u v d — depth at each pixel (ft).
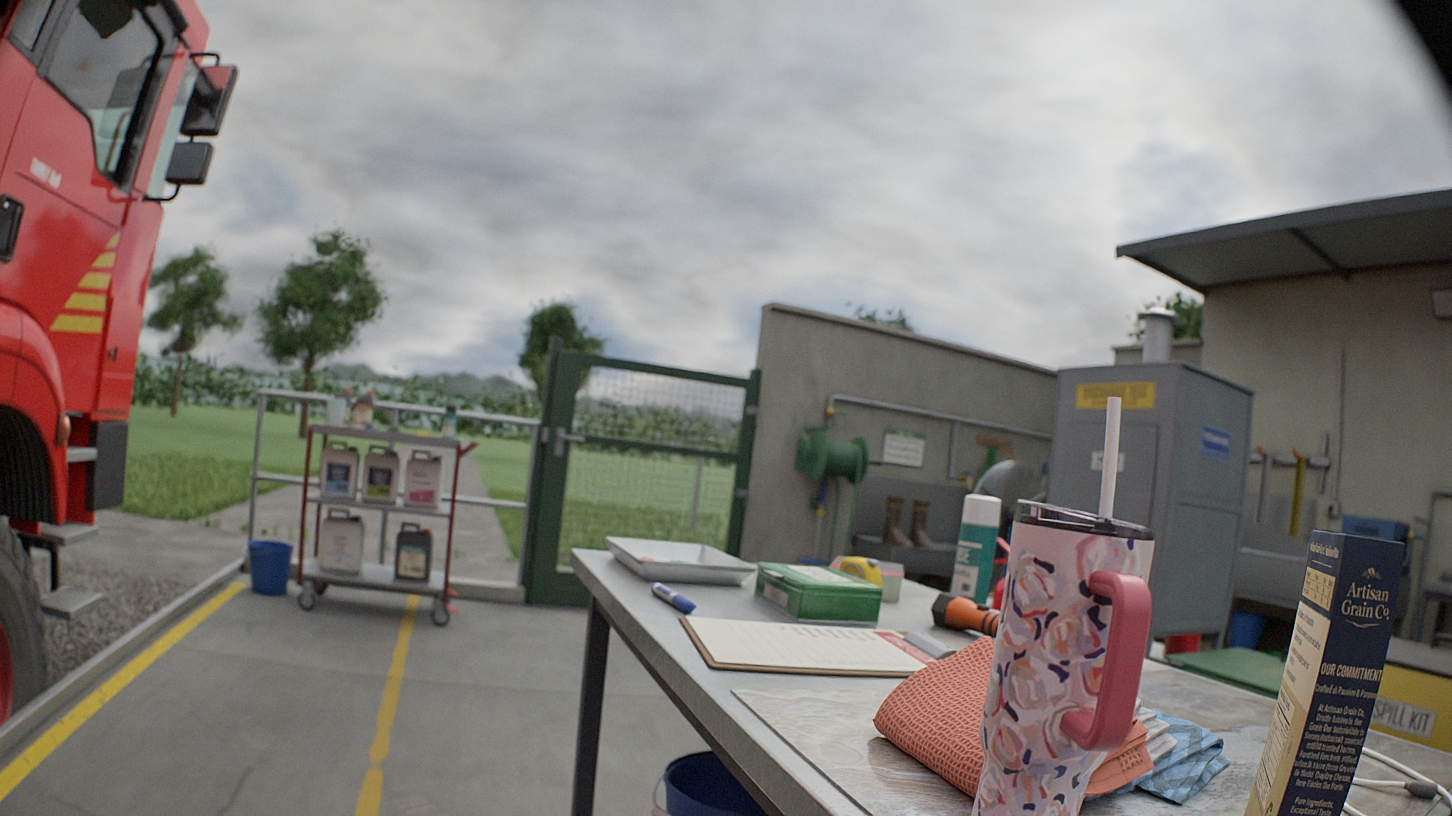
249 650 8.912
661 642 2.776
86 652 10.371
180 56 7.376
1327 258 11.466
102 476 7.911
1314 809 0.924
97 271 6.870
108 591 14.187
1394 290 10.651
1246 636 13.196
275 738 6.553
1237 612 13.942
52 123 4.802
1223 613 7.497
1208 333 16.442
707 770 4.421
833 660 2.701
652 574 4.065
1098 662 1.162
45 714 5.008
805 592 3.453
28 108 4.229
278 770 5.907
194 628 9.148
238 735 6.351
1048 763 1.180
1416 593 9.880
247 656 8.665
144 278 8.414
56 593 7.149
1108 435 1.189
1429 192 7.248
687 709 2.850
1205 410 7.120
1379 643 0.890
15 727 4.349
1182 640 8.471
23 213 4.722
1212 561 7.328
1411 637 9.728
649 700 10.128
